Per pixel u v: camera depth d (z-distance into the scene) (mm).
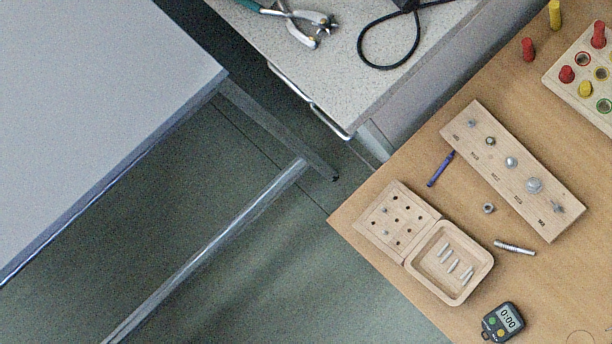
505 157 1407
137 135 1411
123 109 1423
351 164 2200
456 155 1434
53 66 1442
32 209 1377
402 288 1375
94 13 1468
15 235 1366
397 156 1433
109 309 2098
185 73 1441
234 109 2237
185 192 2177
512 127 1448
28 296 2105
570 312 1367
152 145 1456
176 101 1427
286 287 2115
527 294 1374
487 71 1474
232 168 2195
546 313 1366
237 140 2214
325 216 2163
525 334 1357
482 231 1400
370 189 1417
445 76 1438
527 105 1458
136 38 1457
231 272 2124
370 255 1388
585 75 1443
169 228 2152
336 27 1319
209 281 2118
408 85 1344
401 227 1370
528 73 1474
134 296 2107
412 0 1291
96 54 1448
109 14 1468
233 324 2091
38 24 1462
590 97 1433
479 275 1351
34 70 1440
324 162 2051
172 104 1426
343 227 1400
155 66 1444
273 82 2257
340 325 2092
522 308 1368
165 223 2155
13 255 1357
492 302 1370
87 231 2148
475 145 1413
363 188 1418
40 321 2089
